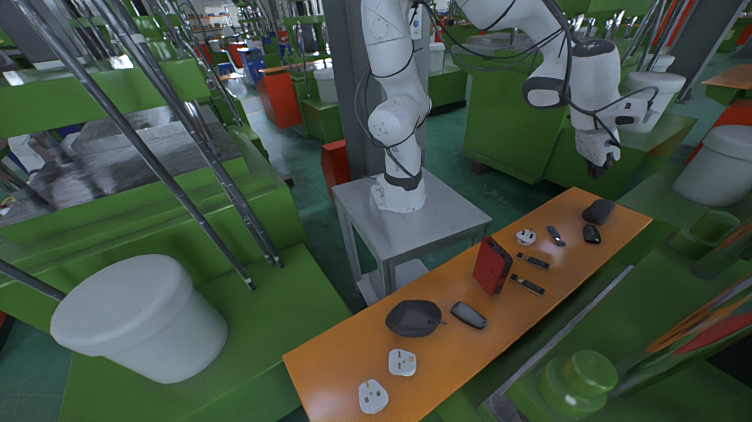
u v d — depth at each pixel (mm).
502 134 2199
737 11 3099
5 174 746
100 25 2554
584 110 542
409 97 721
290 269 1125
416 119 720
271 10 14934
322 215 2192
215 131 1280
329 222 2116
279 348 862
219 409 789
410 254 804
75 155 1168
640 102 542
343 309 962
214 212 958
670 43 3626
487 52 2088
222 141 1170
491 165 2397
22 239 799
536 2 538
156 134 1247
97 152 1165
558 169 1973
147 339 650
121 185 913
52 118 699
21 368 1326
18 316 795
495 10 517
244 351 860
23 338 1460
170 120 1284
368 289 1429
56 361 1347
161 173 662
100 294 654
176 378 779
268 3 14728
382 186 934
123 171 1000
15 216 800
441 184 1050
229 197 900
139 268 721
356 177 1902
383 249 795
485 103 2199
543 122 1883
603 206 786
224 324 910
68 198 866
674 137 1704
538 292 631
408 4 580
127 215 901
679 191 1358
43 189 930
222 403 780
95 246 842
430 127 3539
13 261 751
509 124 2107
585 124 584
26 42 736
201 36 13999
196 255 1009
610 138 591
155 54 768
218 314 894
